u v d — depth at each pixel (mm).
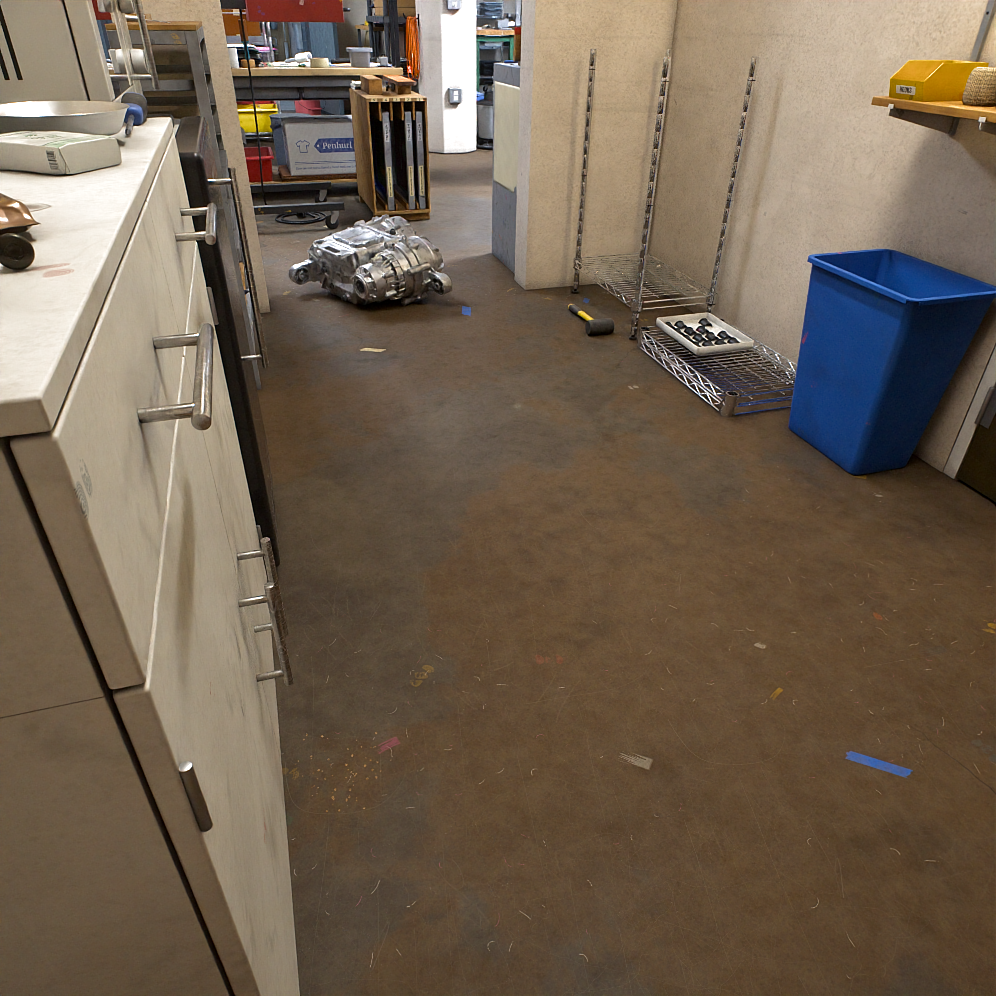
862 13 1998
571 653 1404
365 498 1841
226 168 2246
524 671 1364
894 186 1986
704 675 1361
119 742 388
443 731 1248
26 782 384
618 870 1049
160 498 491
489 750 1217
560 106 2876
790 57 2280
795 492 1890
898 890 1030
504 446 2071
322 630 1447
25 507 305
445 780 1168
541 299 3140
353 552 1657
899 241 1998
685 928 983
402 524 1750
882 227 2045
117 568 354
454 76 6019
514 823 1108
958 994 921
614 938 972
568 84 2842
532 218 3083
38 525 316
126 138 841
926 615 1506
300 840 1081
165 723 401
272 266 3493
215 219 889
